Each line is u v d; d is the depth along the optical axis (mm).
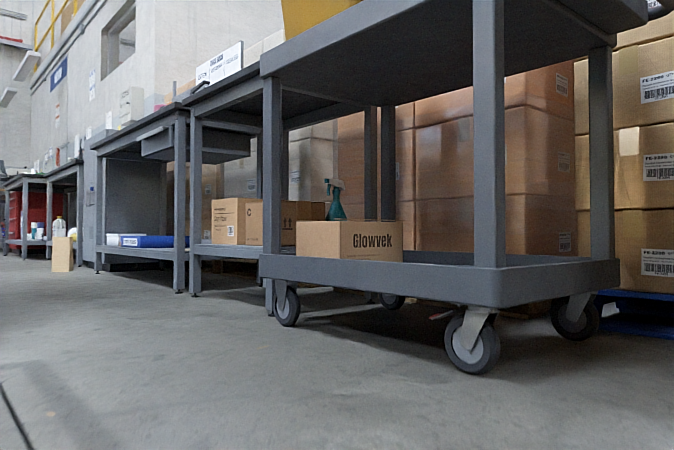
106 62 5581
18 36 9048
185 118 2350
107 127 5285
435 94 1736
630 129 1420
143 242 2773
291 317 1476
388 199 1864
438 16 1109
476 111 953
